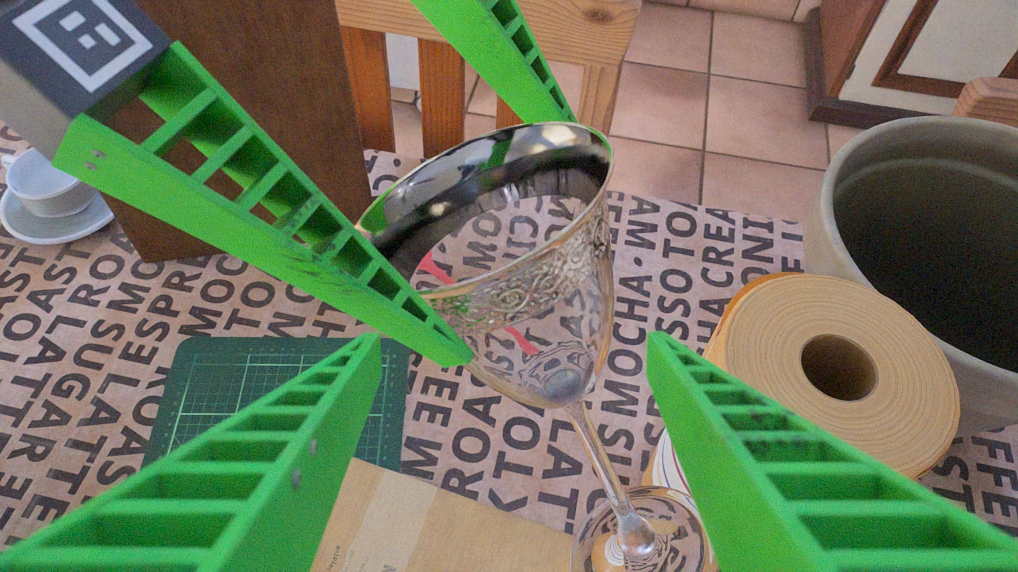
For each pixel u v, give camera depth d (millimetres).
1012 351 599
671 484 515
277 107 601
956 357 436
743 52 2201
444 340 197
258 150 172
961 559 81
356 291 181
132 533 94
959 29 1738
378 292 197
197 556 83
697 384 138
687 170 1898
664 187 1861
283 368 660
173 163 630
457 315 208
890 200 615
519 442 623
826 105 1978
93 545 94
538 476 606
